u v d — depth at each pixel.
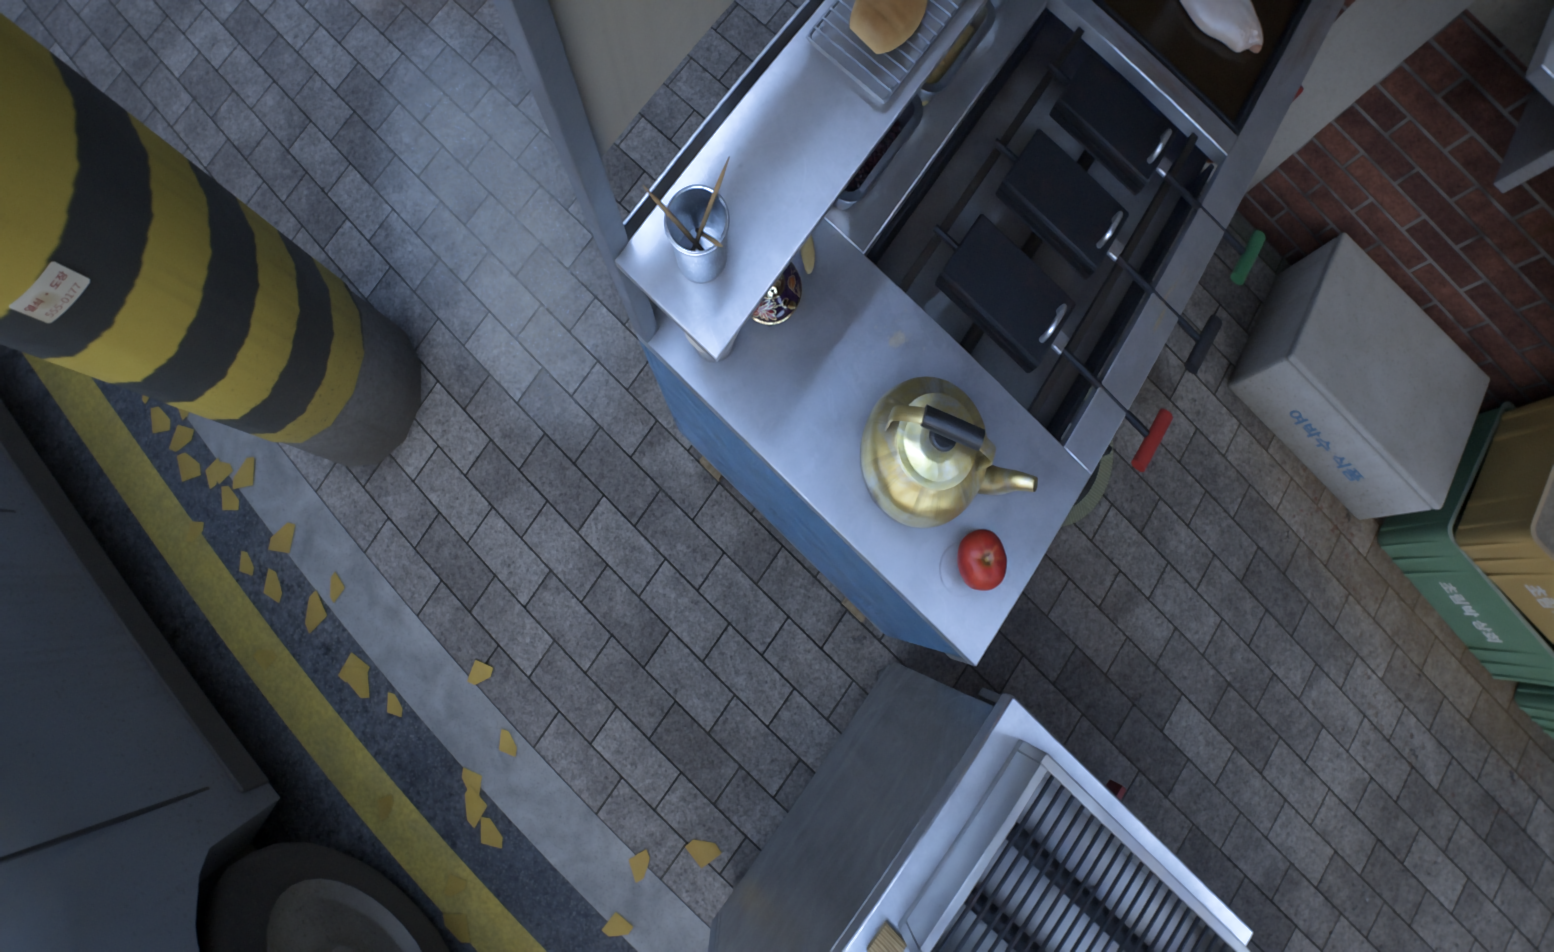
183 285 0.928
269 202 1.806
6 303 0.722
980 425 0.851
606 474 1.719
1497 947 1.582
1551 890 1.604
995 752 0.827
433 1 1.899
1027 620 1.690
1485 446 1.528
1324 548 1.727
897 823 0.907
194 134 1.834
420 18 1.891
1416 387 1.520
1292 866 1.610
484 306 1.772
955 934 0.785
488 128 1.842
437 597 1.670
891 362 0.942
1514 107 1.161
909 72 0.724
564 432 1.732
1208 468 1.750
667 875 1.593
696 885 1.591
